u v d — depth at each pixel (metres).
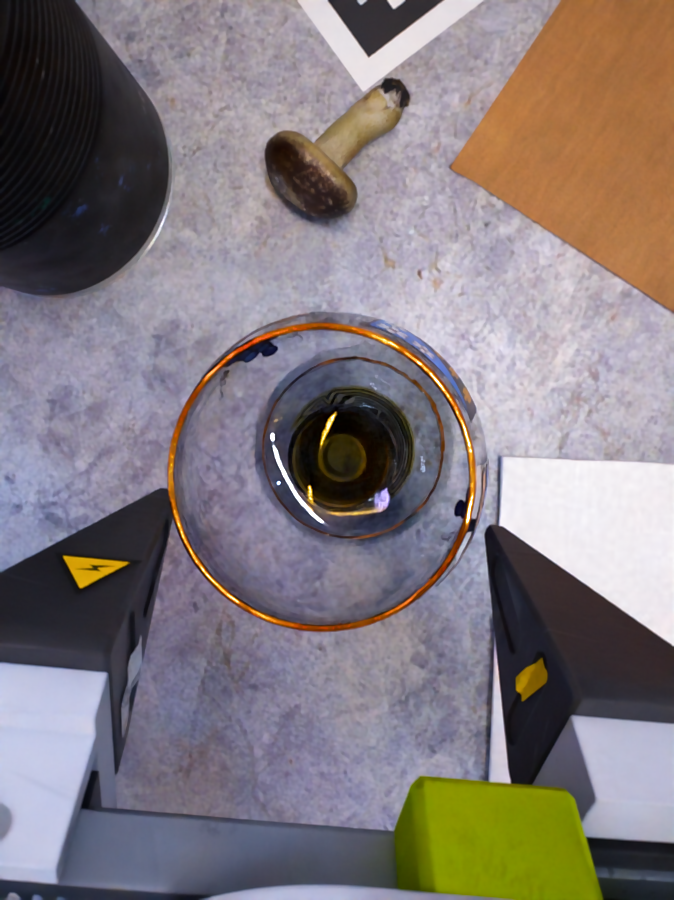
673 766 0.108
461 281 0.279
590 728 0.112
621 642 0.127
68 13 0.196
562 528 0.276
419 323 0.281
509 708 0.140
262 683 0.296
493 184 0.274
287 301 0.286
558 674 0.119
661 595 0.274
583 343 0.276
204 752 0.301
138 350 0.292
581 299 0.275
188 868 0.094
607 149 0.270
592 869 0.089
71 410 0.296
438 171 0.277
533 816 0.093
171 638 0.299
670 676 0.119
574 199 0.272
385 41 0.276
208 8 0.281
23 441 0.299
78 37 0.200
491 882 0.085
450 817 0.091
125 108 0.234
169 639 0.299
